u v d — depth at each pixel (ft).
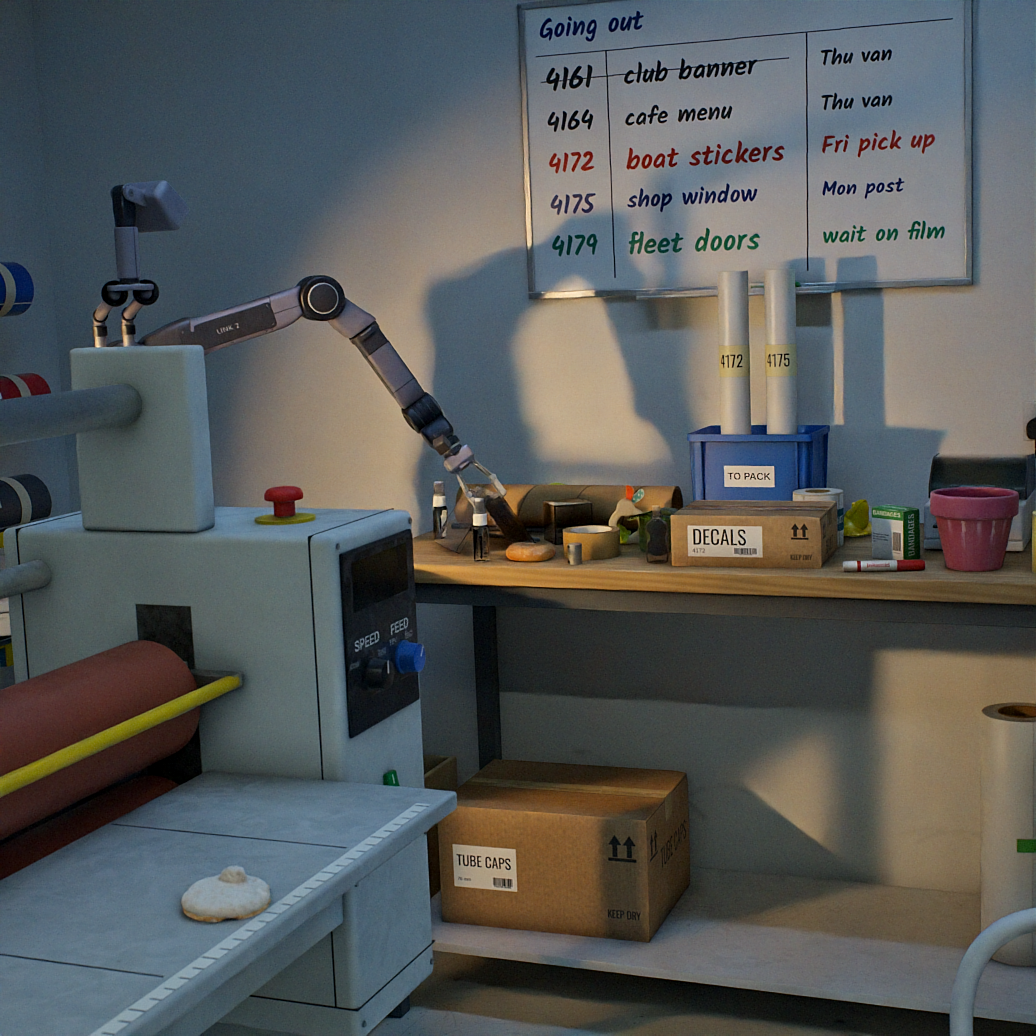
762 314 11.205
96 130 12.866
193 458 5.986
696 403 11.460
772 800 11.682
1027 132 10.433
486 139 11.730
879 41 10.636
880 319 10.928
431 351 12.120
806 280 11.026
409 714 6.420
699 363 11.411
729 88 11.024
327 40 12.057
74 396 5.701
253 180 12.439
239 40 12.312
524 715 12.278
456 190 11.867
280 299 9.881
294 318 9.922
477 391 12.035
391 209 12.070
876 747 11.357
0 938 4.633
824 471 10.885
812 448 10.461
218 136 12.491
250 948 4.540
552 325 11.755
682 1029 10.530
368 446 12.418
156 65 12.593
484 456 12.090
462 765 12.525
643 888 10.512
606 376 11.666
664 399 11.538
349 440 12.468
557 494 11.106
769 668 11.549
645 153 11.292
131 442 6.059
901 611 9.289
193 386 5.972
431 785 11.935
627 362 11.596
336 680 5.902
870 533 10.586
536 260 11.685
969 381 10.781
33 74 12.950
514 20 11.529
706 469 10.681
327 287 9.927
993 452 10.792
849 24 10.687
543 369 11.828
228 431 12.834
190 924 4.680
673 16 11.088
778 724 11.585
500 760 11.841
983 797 10.045
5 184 12.673
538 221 11.638
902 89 10.628
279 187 12.370
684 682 11.789
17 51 12.772
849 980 9.898
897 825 11.384
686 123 11.161
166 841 5.378
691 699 11.789
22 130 12.842
